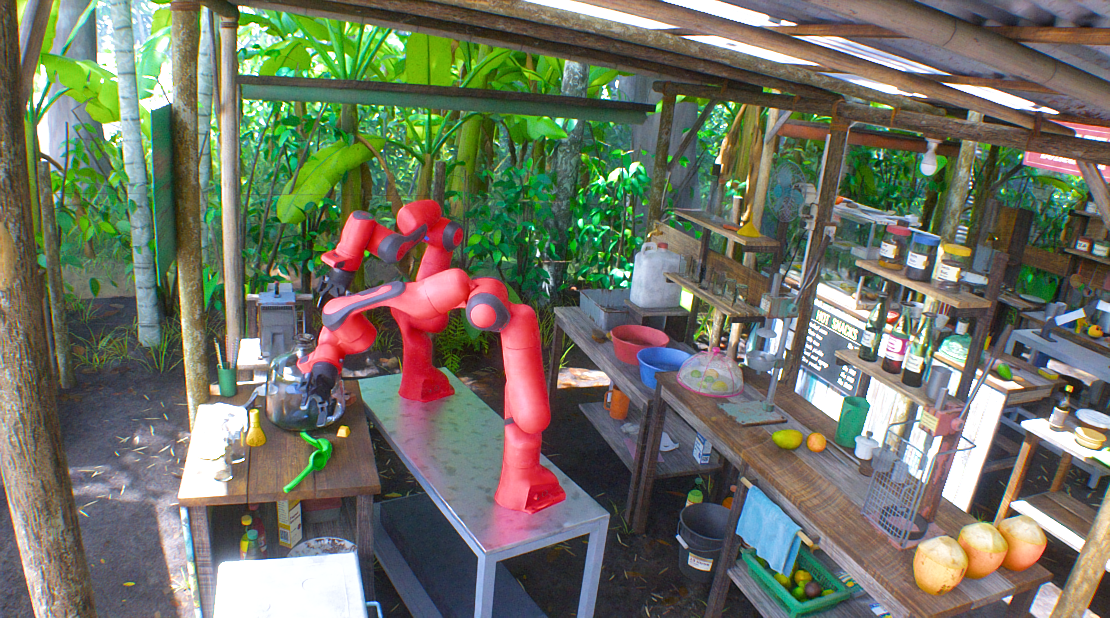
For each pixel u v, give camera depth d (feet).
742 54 7.496
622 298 14.840
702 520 10.690
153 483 10.996
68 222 13.198
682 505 12.098
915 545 6.646
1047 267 17.682
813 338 15.621
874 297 14.845
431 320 8.609
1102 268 15.891
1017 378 11.413
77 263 13.702
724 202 19.732
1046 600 10.010
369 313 18.599
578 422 14.759
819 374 15.430
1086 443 9.866
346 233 7.126
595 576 7.260
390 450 12.931
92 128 15.741
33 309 2.516
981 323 7.237
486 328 6.241
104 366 14.554
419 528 9.143
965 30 3.501
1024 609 6.451
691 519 10.630
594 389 16.400
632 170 17.190
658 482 12.774
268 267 15.894
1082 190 23.711
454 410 8.881
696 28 5.213
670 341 13.244
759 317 10.928
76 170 15.247
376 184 27.003
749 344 18.001
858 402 8.798
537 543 6.637
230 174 11.762
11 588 8.296
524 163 19.243
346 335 6.463
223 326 16.886
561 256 19.739
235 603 5.829
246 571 6.240
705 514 10.673
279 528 7.727
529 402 6.483
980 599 5.939
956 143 18.922
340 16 11.546
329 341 6.588
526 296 20.645
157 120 6.233
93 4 14.734
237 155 12.120
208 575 6.500
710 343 18.659
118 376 14.312
